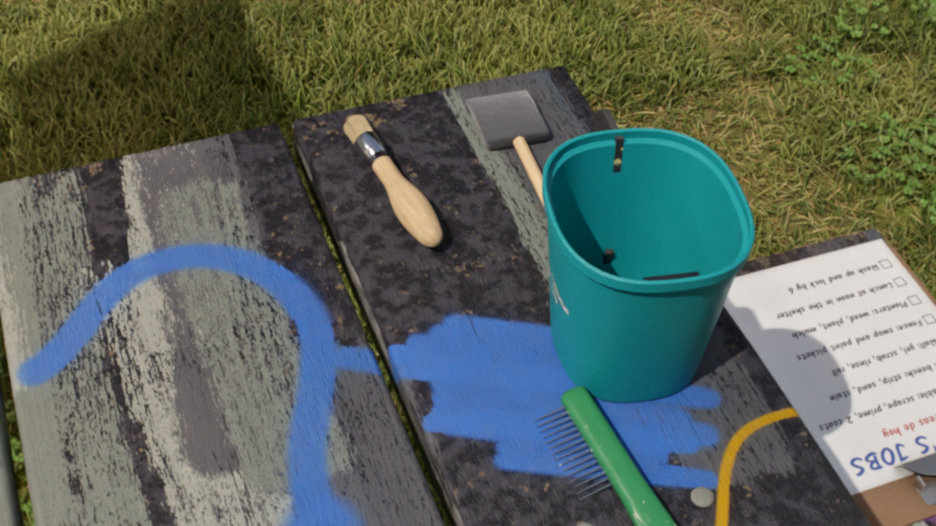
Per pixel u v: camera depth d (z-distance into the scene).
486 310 0.892
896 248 2.033
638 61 2.313
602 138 0.830
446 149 1.010
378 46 2.304
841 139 2.229
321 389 0.840
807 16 2.438
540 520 0.773
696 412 0.834
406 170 0.991
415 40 2.317
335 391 0.839
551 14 2.375
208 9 2.385
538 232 0.947
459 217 0.956
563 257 0.774
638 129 0.831
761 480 0.797
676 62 2.306
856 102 2.263
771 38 2.380
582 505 0.782
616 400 0.834
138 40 2.297
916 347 1.286
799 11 2.463
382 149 0.981
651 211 0.867
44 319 0.876
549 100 1.056
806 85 2.280
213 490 0.782
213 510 0.772
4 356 1.811
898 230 2.065
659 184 0.852
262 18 2.398
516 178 0.988
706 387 0.849
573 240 0.870
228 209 0.957
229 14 2.394
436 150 1.009
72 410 0.822
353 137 0.998
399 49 2.299
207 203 0.961
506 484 0.791
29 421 0.814
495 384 0.847
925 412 1.227
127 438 0.808
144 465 0.793
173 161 0.993
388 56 2.300
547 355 0.865
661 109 2.262
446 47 2.309
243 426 0.817
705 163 0.822
